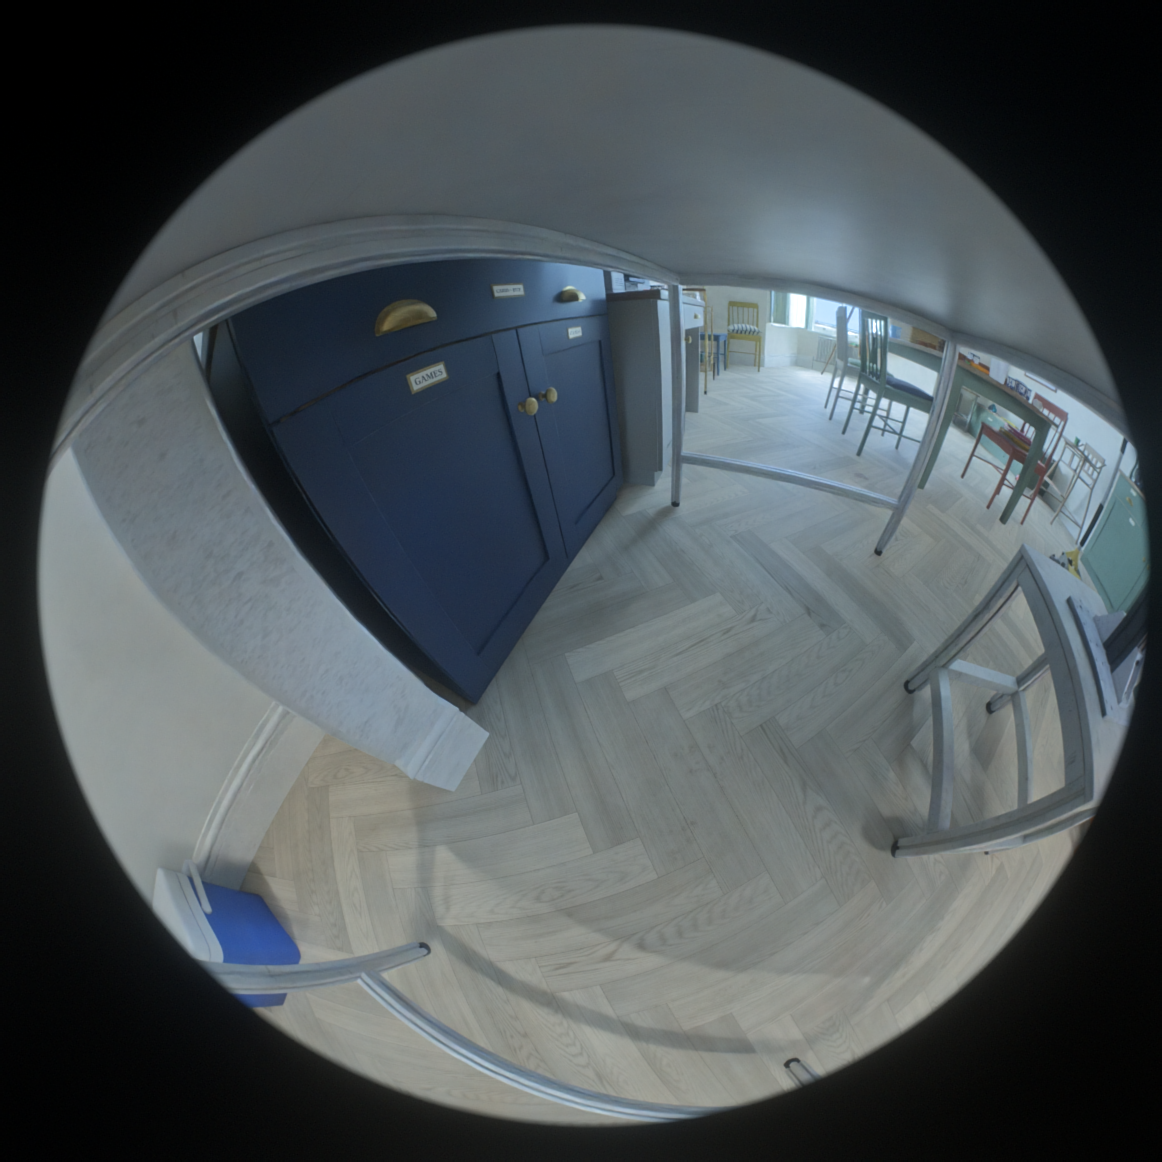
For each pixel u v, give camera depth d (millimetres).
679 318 668
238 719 393
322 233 63
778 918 281
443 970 239
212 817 239
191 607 136
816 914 260
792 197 92
